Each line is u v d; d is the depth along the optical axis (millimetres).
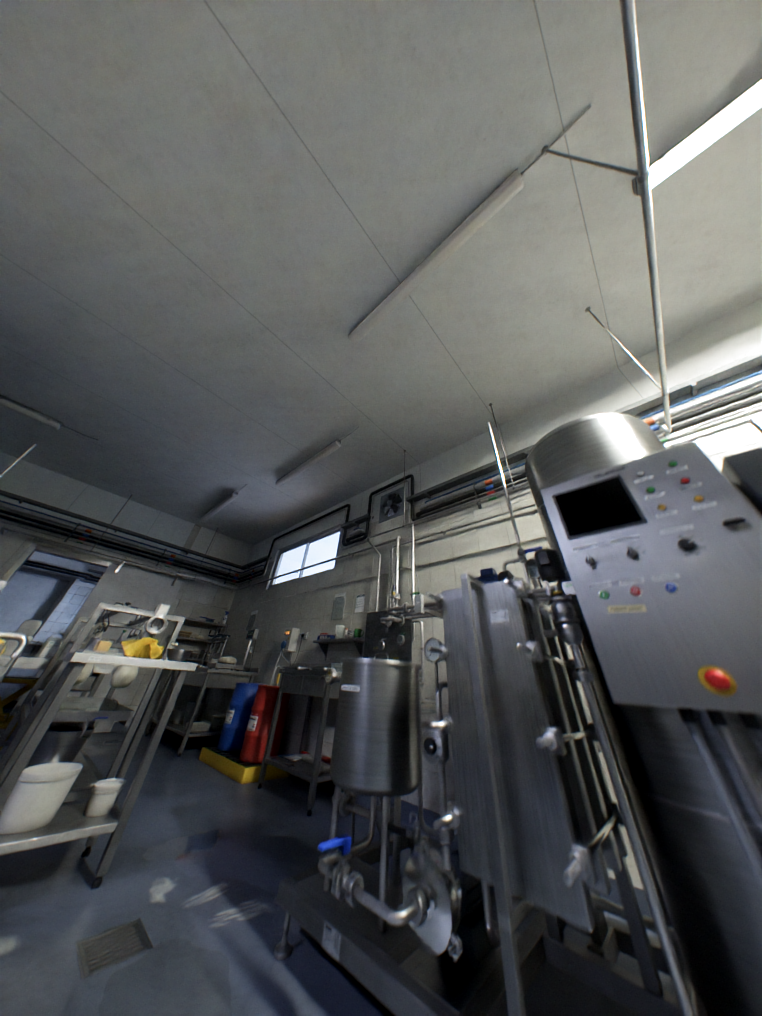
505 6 1271
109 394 3236
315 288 2232
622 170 1007
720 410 1885
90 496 4860
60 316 2539
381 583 3303
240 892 1274
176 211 1908
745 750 681
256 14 1322
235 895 1255
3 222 2014
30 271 2259
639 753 835
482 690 899
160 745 3610
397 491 3939
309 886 1098
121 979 884
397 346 2571
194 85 1493
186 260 2133
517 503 2629
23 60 1463
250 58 1418
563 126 1527
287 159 1686
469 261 2031
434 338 2492
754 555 710
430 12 1292
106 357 2849
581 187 1704
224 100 1526
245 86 1486
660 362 1410
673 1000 774
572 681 1214
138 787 1421
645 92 1427
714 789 688
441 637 2499
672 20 1273
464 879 903
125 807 1369
